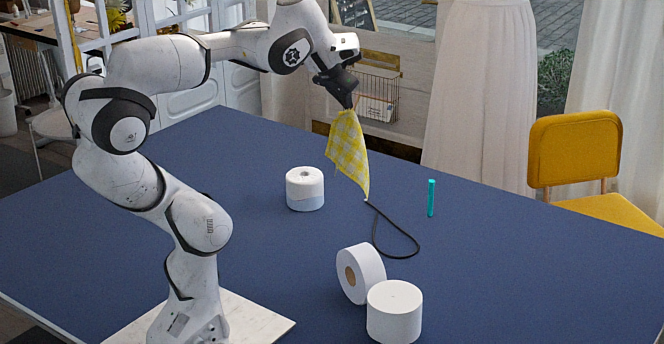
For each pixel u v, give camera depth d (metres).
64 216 2.282
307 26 1.563
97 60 4.693
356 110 4.037
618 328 1.810
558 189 3.219
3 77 4.681
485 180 3.077
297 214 2.293
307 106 4.322
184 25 3.538
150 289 1.951
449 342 1.764
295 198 2.288
